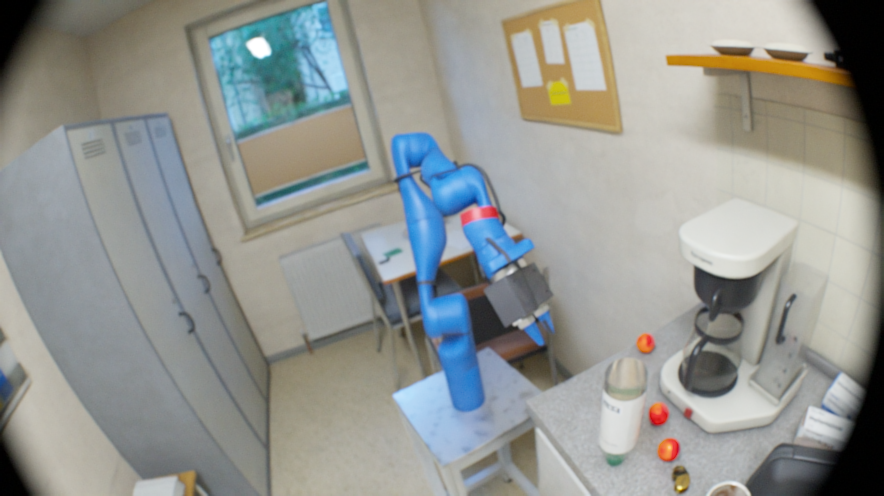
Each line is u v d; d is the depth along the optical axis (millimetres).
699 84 736
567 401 772
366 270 1954
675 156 906
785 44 390
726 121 695
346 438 1967
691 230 574
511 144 1807
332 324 2673
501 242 724
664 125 905
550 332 737
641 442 620
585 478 602
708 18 620
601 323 1538
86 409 1124
